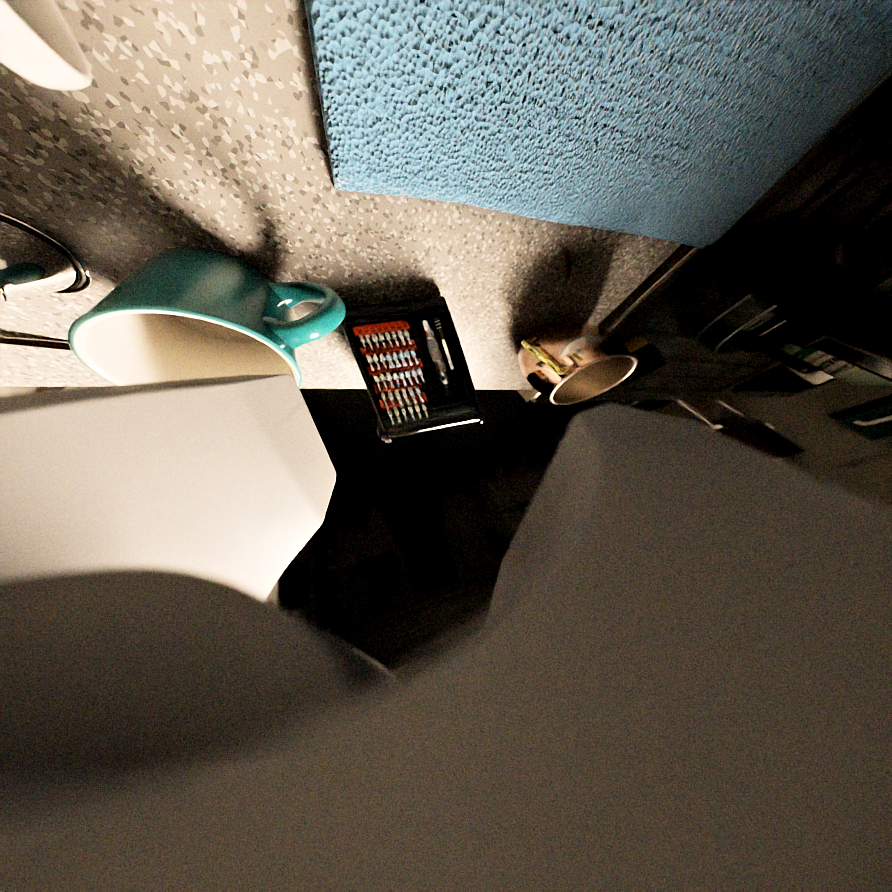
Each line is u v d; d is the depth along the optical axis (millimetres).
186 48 89
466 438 2583
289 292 153
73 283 136
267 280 153
